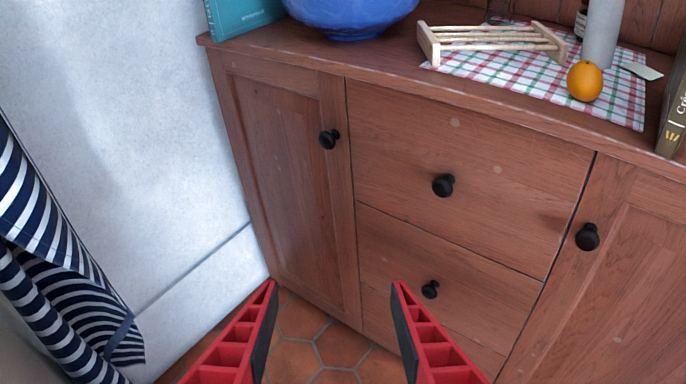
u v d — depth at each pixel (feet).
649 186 1.276
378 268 2.761
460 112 1.678
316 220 2.929
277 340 3.817
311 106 2.291
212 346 0.361
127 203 2.750
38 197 1.125
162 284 3.273
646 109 1.421
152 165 2.830
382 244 2.573
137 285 3.047
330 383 3.430
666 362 1.588
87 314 1.736
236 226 3.819
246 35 2.397
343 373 3.501
